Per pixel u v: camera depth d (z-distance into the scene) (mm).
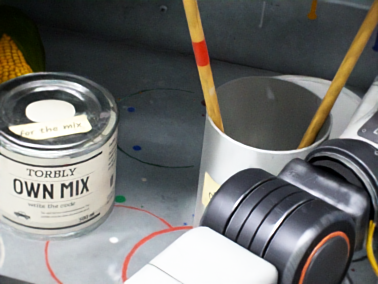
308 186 615
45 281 711
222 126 692
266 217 571
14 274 714
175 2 917
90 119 729
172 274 545
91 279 717
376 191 613
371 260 598
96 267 726
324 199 606
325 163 621
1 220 747
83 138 706
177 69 929
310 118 729
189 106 886
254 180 592
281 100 737
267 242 563
